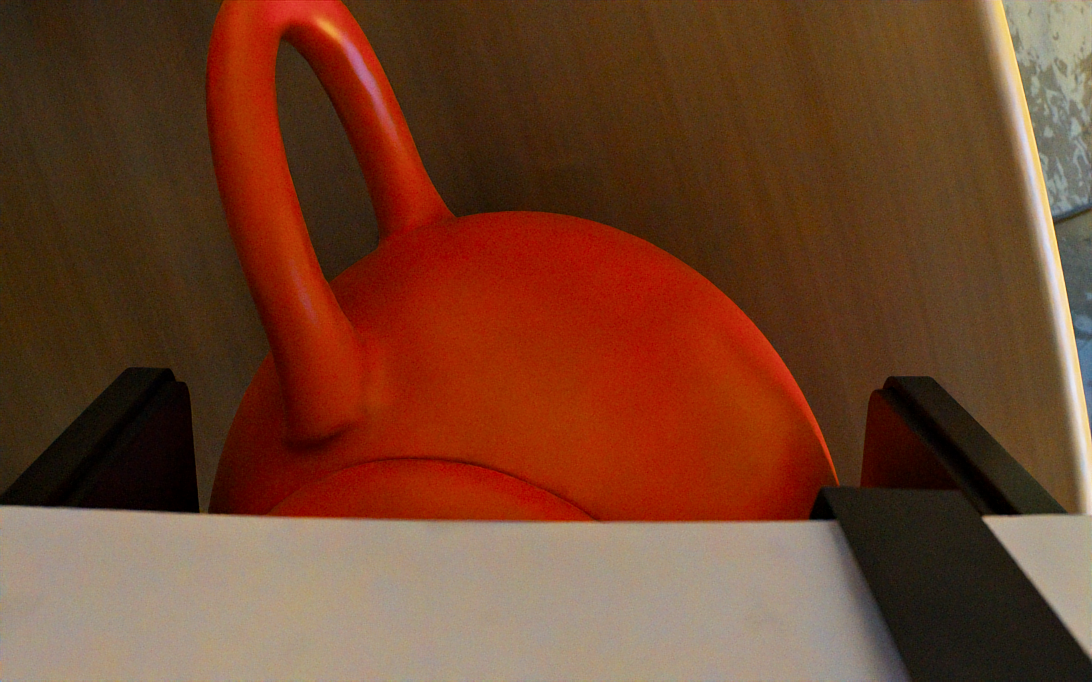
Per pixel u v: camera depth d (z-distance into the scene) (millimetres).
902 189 141
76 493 87
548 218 125
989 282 142
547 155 152
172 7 158
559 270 114
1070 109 822
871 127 140
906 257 144
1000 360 145
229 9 108
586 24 145
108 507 92
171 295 174
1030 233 139
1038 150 839
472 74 150
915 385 115
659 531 53
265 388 119
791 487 111
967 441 99
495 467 100
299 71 156
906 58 136
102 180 170
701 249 150
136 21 160
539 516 96
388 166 134
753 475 108
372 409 105
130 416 103
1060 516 54
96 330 180
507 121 151
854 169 142
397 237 133
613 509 100
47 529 50
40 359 186
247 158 102
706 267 151
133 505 99
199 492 185
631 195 151
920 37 135
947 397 111
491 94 151
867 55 137
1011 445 148
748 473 107
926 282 144
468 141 154
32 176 174
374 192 135
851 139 141
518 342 107
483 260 115
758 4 138
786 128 143
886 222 143
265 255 103
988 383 146
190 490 118
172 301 174
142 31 160
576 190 152
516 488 98
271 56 108
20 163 174
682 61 143
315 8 122
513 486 98
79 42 164
